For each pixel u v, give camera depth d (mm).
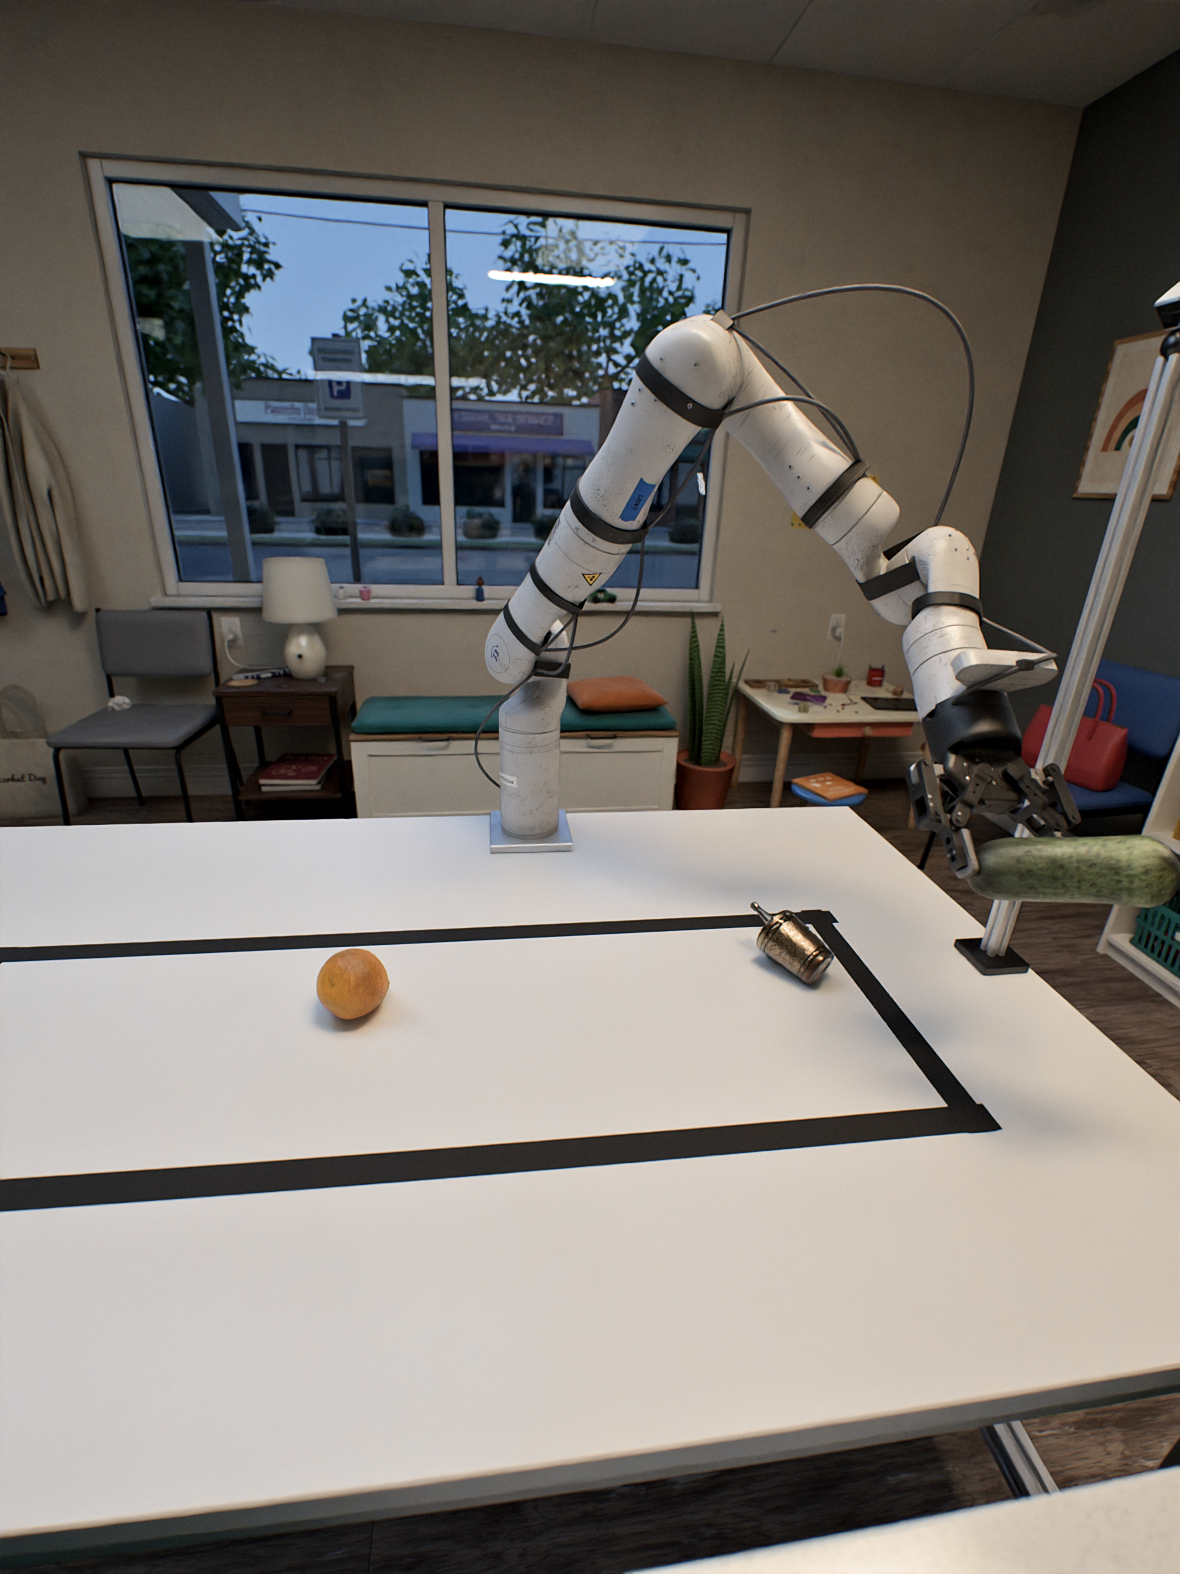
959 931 905
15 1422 400
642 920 906
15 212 2171
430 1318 462
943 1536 248
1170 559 2193
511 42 2173
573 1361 442
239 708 2443
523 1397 423
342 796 2625
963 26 2043
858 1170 576
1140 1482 262
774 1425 413
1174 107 2117
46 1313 455
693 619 2869
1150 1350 455
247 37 2085
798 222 2470
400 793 2572
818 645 3114
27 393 2362
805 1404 423
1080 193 2471
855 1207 545
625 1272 494
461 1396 422
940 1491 948
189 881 957
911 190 2475
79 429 2424
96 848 1033
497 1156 578
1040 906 2377
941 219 2524
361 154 2234
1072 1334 463
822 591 3019
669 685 3094
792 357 2641
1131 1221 539
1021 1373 441
